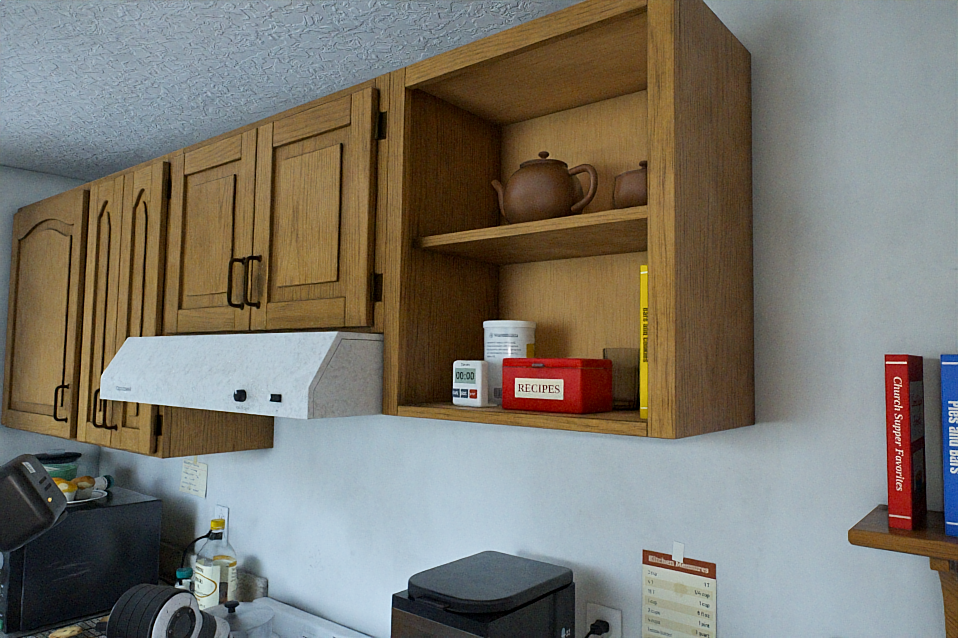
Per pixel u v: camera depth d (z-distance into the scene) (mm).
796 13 1093
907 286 974
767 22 1120
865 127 1021
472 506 1444
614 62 1134
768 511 1073
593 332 1281
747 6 1143
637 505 1211
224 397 1222
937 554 767
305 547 1782
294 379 1108
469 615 1035
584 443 1285
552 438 1330
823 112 1058
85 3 1261
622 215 972
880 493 980
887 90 1005
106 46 1439
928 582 938
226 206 1509
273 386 1131
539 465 1345
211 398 1248
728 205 1027
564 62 1137
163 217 1701
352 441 1693
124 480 2441
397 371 1167
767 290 1095
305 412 1074
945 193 953
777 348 1080
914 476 844
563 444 1314
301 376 1102
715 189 987
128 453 2434
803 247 1065
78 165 2361
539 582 1121
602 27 1017
